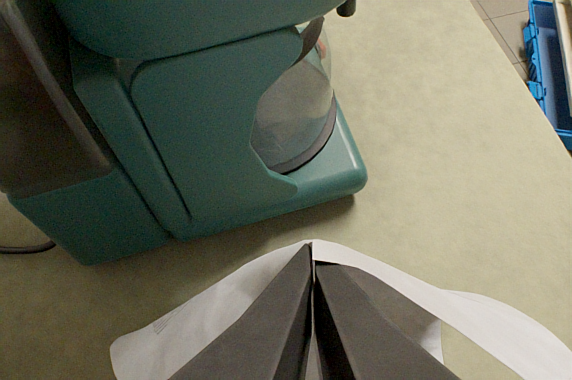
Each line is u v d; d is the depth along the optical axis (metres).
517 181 0.410
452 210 0.401
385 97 0.455
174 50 0.219
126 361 0.201
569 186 0.405
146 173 0.291
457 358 0.351
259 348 0.082
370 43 0.484
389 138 0.435
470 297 0.252
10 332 0.377
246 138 0.289
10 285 0.394
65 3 0.201
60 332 0.375
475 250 0.385
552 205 0.398
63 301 0.386
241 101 0.260
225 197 0.341
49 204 0.297
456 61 0.469
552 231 0.389
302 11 0.220
